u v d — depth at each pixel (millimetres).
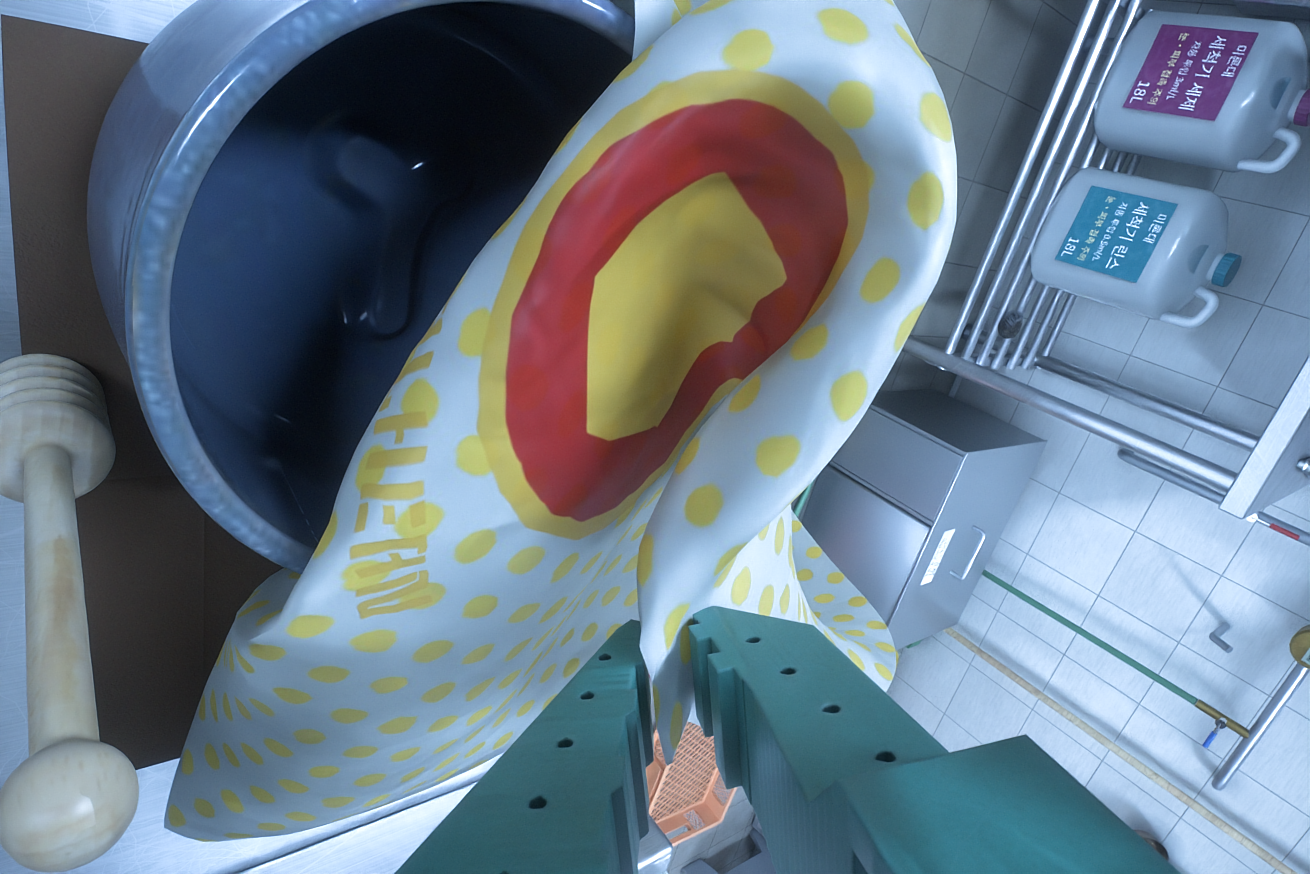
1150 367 1820
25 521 110
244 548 186
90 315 144
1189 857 1813
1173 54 1400
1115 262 1496
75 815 69
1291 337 1605
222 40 96
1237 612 1712
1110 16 1422
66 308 142
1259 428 1660
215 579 185
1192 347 1750
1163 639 1834
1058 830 52
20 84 123
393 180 151
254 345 151
